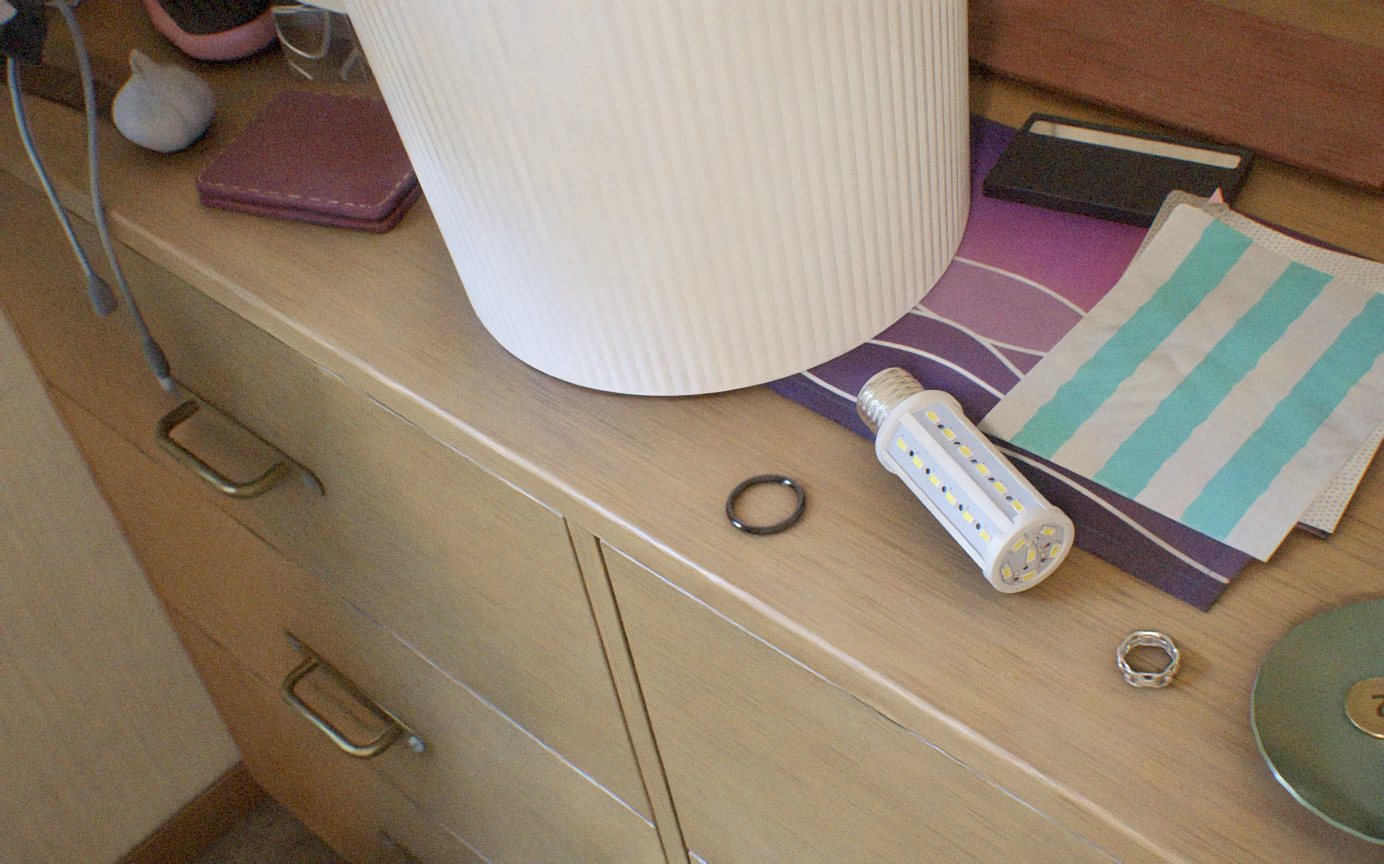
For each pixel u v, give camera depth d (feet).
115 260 3.166
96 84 3.400
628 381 2.535
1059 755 2.026
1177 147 2.721
